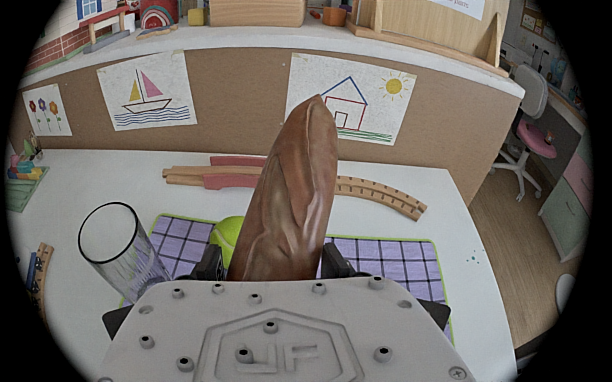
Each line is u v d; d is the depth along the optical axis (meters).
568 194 0.910
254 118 0.463
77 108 0.425
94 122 0.454
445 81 0.397
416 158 0.513
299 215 0.151
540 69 1.394
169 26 0.426
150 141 0.493
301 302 0.077
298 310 0.073
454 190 0.458
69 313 0.216
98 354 0.191
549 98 1.035
